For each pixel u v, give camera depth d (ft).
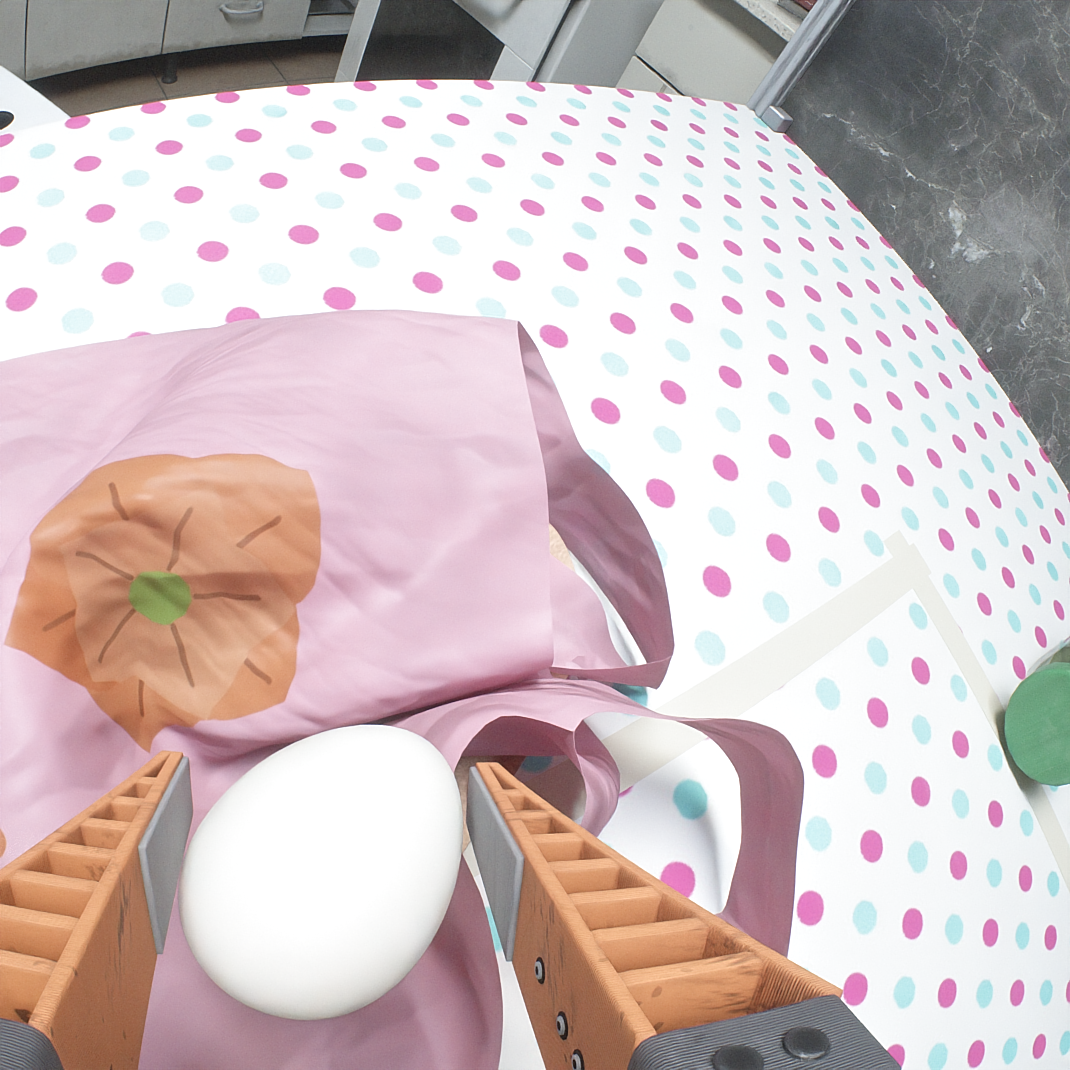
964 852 0.961
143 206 0.986
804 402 1.293
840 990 0.200
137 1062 0.223
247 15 4.786
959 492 1.373
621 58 3.114
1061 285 1.464
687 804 0.850
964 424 1.516
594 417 1.083
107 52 4.323
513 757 0.735
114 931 0.228
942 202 1.656
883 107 1.672
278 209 1.071
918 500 1.298
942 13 1.393
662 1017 0.220
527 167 1.347
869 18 1.569
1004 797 1.043
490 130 1.374
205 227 1.005
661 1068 0.172
